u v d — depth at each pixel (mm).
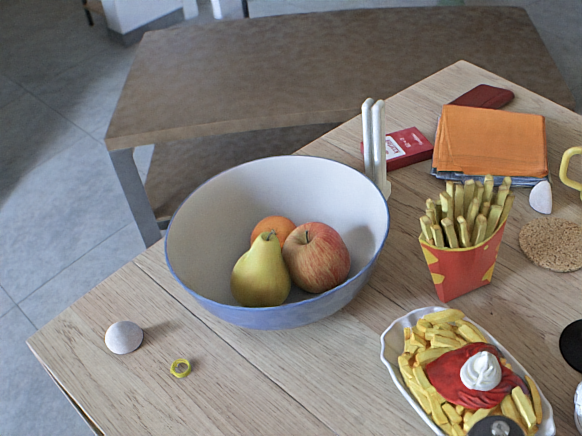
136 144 1405
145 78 1515
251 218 755
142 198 1548
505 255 801
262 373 687
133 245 1783
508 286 775
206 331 710
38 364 1548
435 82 1006
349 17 1722
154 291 736
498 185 866
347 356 705
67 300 1663
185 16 2536
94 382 665
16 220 1825
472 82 1014
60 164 1977
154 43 1620
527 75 1594
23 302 1652
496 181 854
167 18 2474
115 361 681
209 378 678
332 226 766
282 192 756
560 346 728
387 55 1606
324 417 664
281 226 722
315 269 685
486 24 1743
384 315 738
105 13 2331
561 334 737
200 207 701
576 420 677
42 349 683
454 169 854
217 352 697
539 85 1571
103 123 2107
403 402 680
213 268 720
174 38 1636
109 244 1782
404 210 832
